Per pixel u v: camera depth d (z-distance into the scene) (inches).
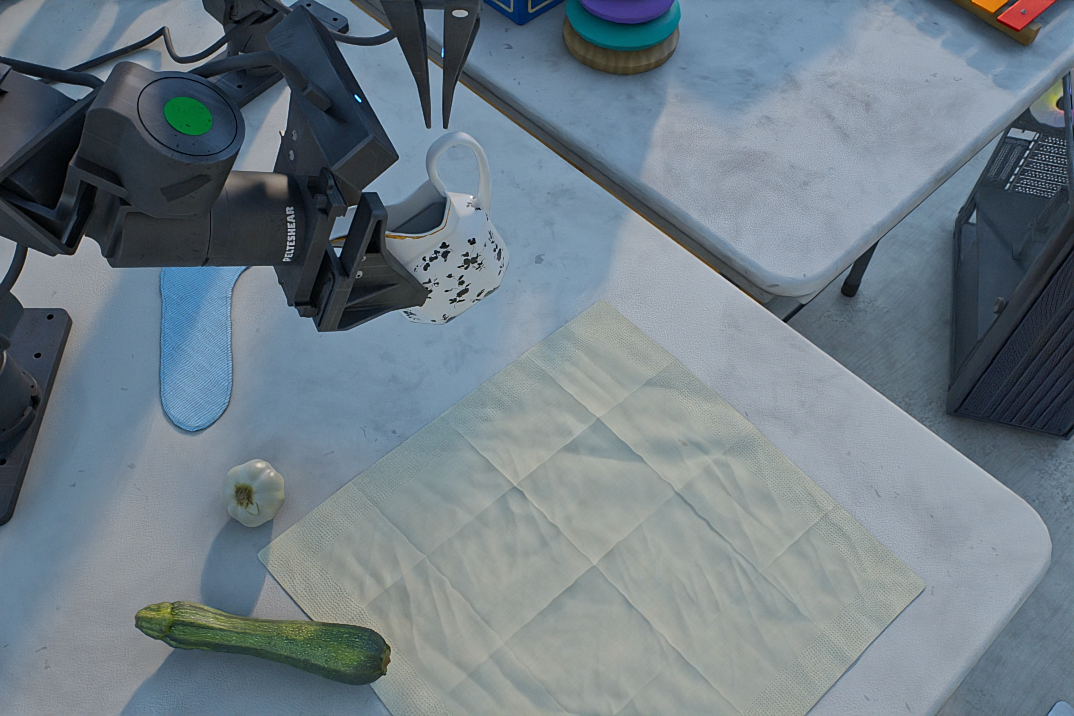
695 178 37.93
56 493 29.81
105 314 33.62
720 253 36.40
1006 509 30.27
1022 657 57.42
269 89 40.19
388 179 37.51
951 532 29.79
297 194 23.06
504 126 39.30
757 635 27.82
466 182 37.52
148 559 28.70
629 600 28.31
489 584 28.48
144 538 29.06
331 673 25.85
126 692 26.56
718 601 28.34
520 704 26.60
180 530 29.23
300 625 26.44
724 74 41.39
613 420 31.66
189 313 33.58
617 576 28.70
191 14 42.78
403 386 32.27
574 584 28.49
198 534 29.17
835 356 69.19
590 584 28.53
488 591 28.36
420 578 28.52
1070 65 42.87
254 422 31.37
